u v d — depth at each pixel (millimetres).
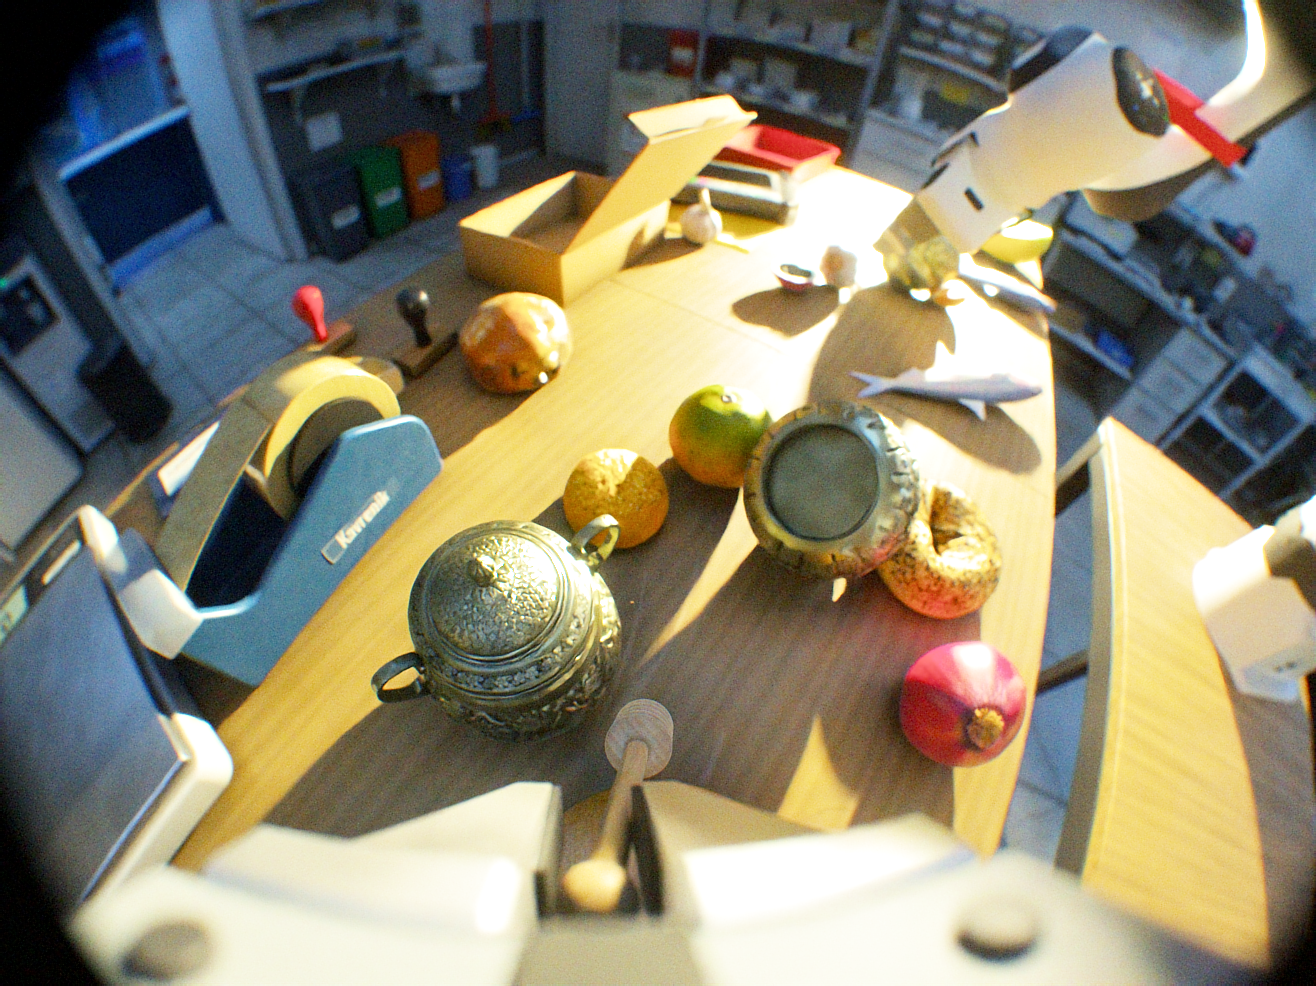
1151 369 1724
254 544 266
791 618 314
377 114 1963
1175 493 449
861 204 807
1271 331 1436
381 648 265
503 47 2317
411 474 311
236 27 1032
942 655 252
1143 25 1013
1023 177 272
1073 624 1366
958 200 305
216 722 213
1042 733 1141
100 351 1025
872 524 256
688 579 322
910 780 257
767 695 282
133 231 1973
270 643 234
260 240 2088
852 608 323
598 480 314
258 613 219
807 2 1732
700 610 310
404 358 388
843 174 921
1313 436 1527
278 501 226
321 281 1987
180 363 1572
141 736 156
